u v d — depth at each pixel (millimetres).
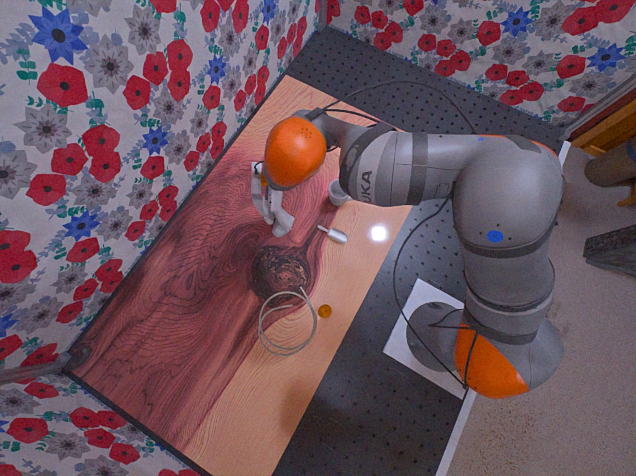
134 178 849
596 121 1912
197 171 1103
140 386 930
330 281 1030
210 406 915
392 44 1293
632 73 947
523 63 1087
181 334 976
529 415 1625
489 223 346
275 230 1070
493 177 351
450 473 1544
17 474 585
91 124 660
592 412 1631
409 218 1104
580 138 2047
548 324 582
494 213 340
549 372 548
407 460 879
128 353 958
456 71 1247
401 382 941
